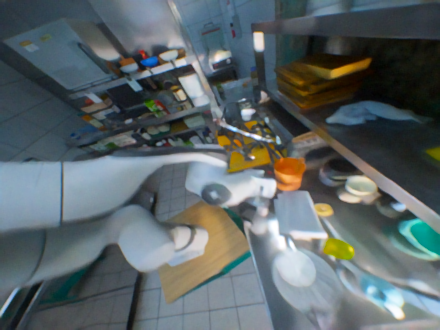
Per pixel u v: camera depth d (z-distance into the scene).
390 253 0.447
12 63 1.464
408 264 0.422
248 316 0.963
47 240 0.249
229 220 0.696
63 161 1.589
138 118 1.675
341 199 0.590
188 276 0.577
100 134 1.622
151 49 1.535
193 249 0.574
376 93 0.560
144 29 1.400
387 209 0.528
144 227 0.385
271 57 1.316
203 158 0.336
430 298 0.352
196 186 0.340
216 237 0.656
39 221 0.168
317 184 0.659
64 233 0.272
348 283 0.410
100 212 0.213
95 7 1.242
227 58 2.478
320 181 0.666
